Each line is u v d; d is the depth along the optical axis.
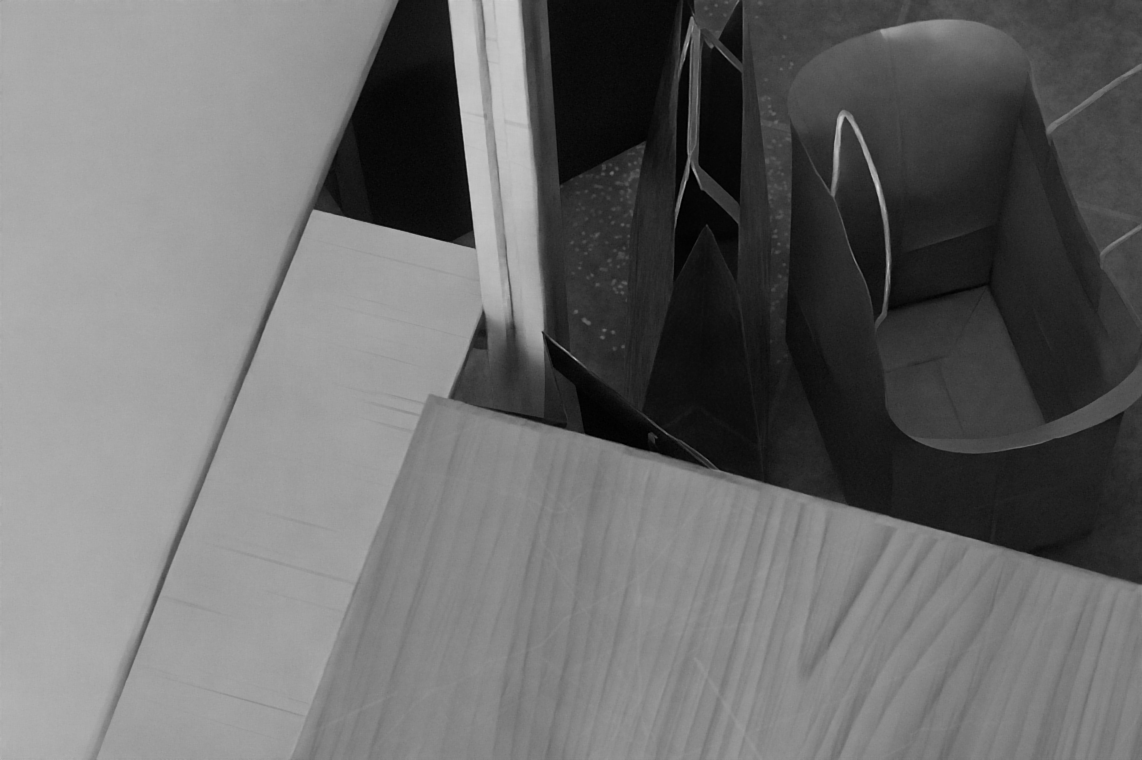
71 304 1.013
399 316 1.930
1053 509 2.075
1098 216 2.235
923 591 1.057
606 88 2.177
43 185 0.958
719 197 1.858
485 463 1.076
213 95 1.103
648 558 1.062
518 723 1.036
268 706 1.820
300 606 1.847
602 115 2.201
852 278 1.925
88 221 1.008
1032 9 2.310
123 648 1.171
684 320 1.941
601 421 1.876
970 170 2.054
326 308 1.932
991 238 2.150
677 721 1.037
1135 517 2.134
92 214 1.010
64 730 1.123
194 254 1.131
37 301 0.981
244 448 1.891
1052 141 1.940
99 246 1.026
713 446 2.080
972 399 2.171
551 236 1.880
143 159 1.046
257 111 1.161
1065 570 1.061
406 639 1.049
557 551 1.063
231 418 1.900
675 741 1.034
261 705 1.821
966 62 1.989
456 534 1.065
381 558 1.061
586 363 2.182
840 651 1.048
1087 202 2.240
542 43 1.701
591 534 1.065
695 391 2.037
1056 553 2.122
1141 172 2.251
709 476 1.075
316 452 1.890
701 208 2.140
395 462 1.887
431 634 1.049
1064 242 1.969
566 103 2.164
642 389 1.994
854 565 1.061
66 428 1.041
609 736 1.034
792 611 1.054
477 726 1.036
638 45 2.158
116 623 1.154
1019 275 2.118
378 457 1.889
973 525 2.062
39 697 1.085
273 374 1.912
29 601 1.049
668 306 1.878
